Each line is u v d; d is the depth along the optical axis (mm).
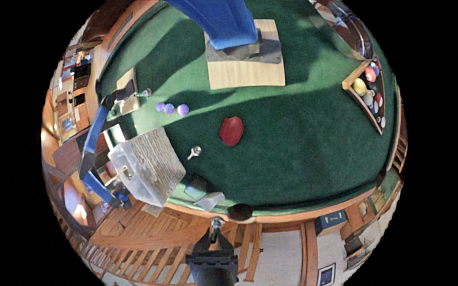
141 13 157
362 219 529
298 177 360
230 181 452
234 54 152
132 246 897
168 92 355
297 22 145
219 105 332
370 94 104
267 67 235
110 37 839
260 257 1304
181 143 436
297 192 389
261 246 1524
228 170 429
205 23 61
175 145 451
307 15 111
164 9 185
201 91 326
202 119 367
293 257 1047
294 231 1558
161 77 335
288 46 199
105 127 385
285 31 177
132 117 467
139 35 257
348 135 233
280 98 275
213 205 504
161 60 305
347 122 220
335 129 248
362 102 145
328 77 195
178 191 609
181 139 428
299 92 250
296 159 334
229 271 97
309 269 595
